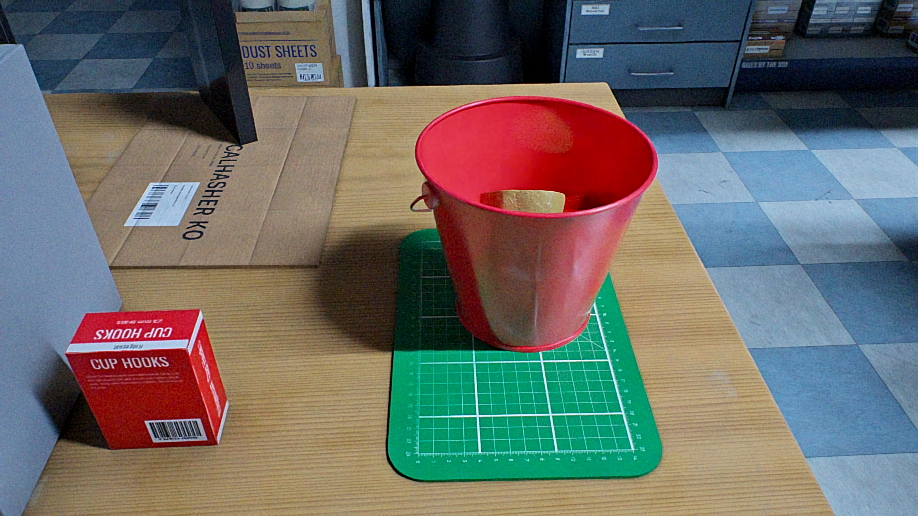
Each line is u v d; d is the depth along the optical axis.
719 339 0.546
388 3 2.712
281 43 2.098
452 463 0.452
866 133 2.454
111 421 0.446
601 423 0.478
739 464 0.456
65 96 0.881
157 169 0.736
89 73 2.836
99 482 0.444
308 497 0.436
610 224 0.446
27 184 0.439
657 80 2.521
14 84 0.428
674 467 0.454
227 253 0.623
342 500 0.434
